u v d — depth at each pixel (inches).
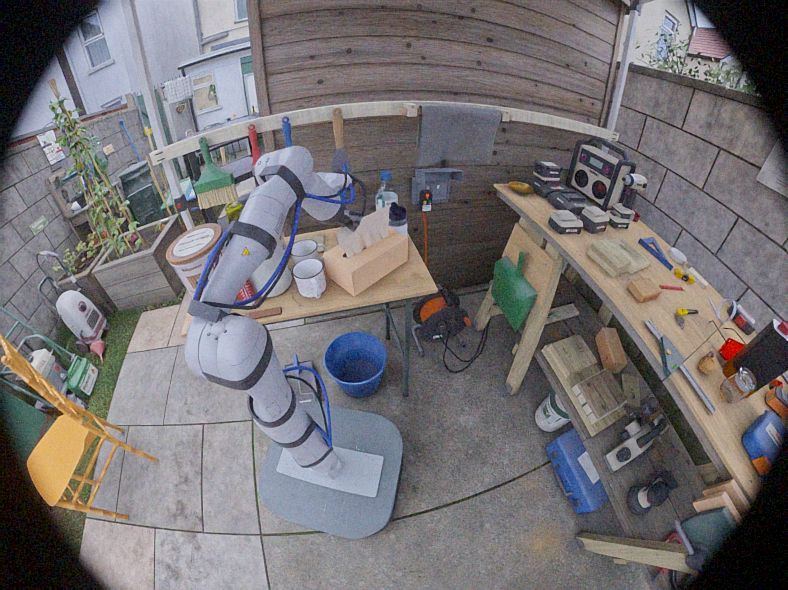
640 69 31.68
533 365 56.65
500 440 45.26
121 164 86.76
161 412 45.32
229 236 14.41
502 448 44.09
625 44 26.96
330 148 41.97
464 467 42.10
